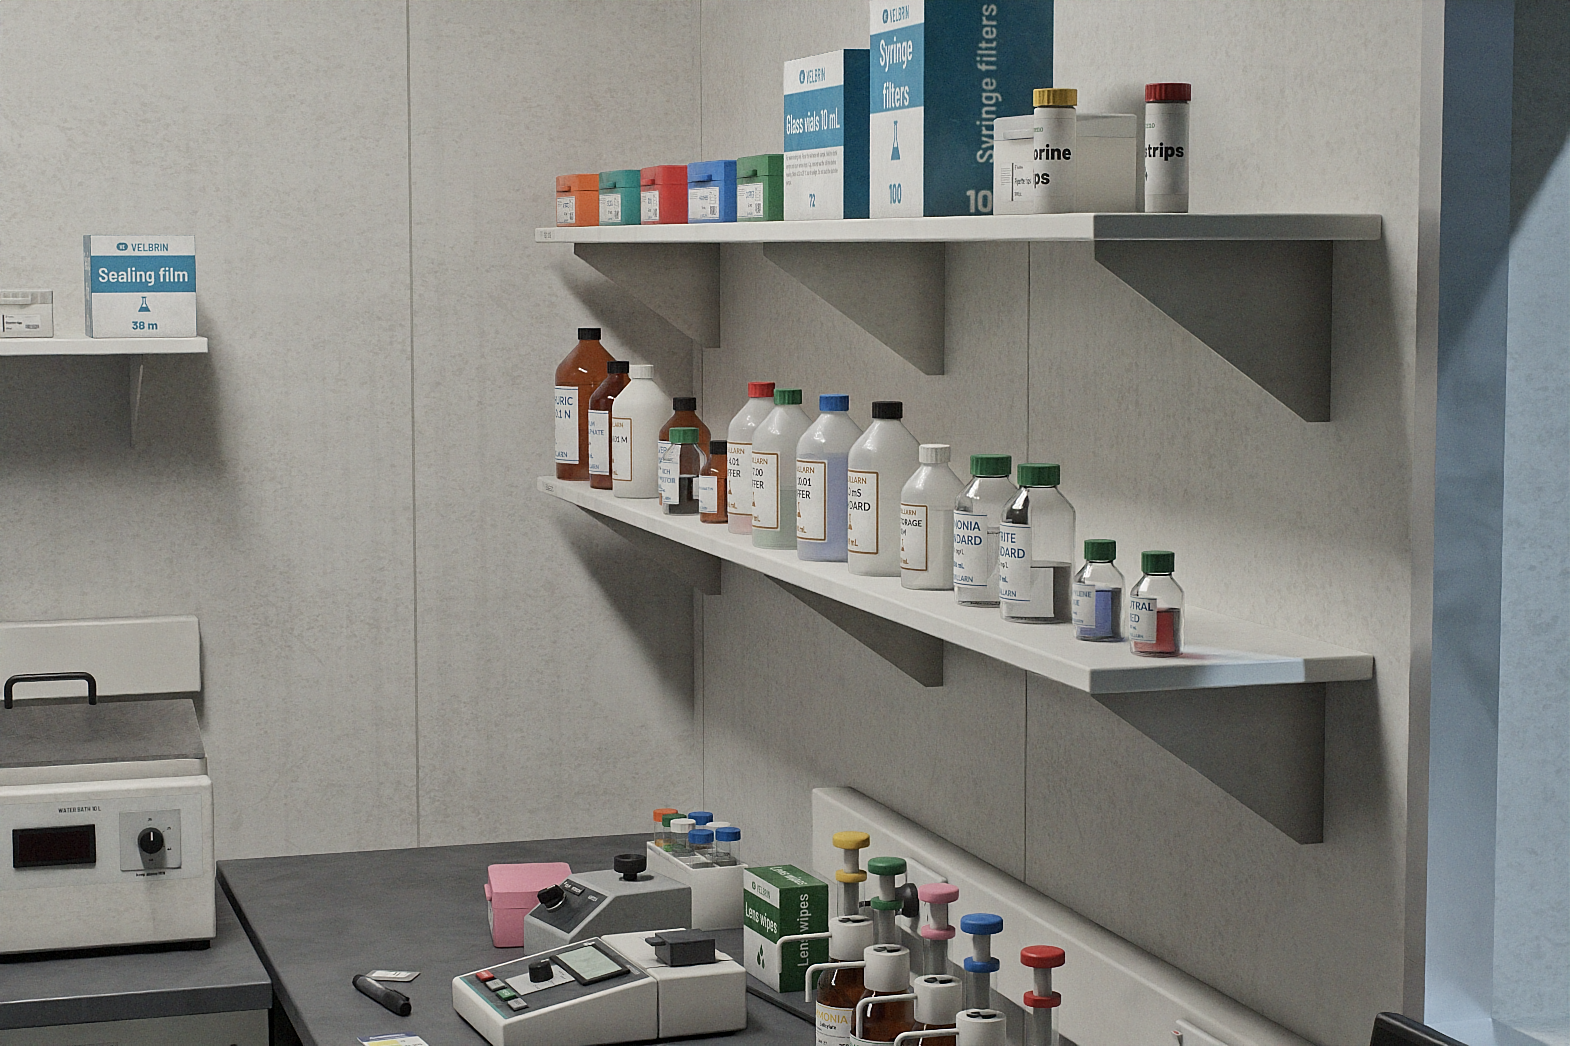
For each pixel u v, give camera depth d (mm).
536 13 3968
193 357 3868
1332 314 2280
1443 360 2123
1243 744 2291
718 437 3963
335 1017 3132
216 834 3934
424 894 3725
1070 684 2195
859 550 2760
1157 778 2621
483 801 4042
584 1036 2994
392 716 3993
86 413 3833
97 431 3839
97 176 3810
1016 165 2409
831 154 2744
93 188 3810
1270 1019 2413
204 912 3422
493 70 3957
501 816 4052
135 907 3397
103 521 3852
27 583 3829
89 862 3372
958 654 3099
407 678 3995
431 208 3948
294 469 3922
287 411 3913
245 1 3848
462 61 3943
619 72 4010
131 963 3368
